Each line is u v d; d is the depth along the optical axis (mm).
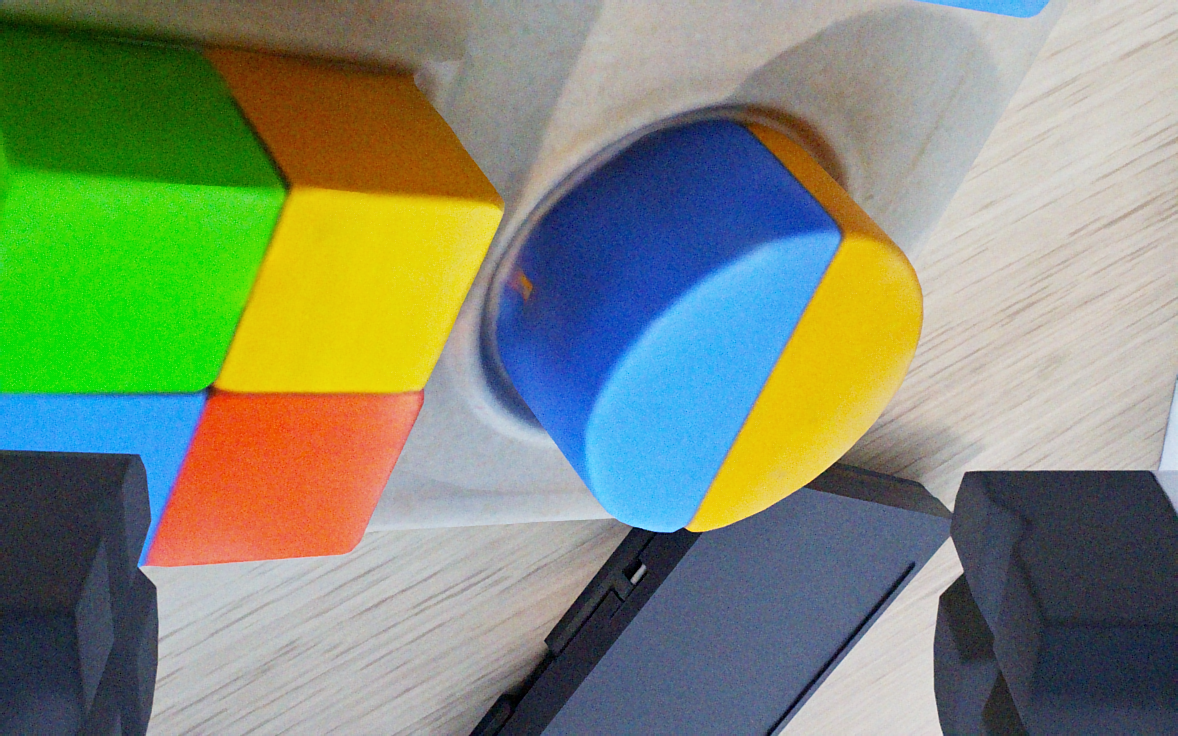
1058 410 371
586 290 218
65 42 179
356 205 178
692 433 227
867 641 393
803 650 354
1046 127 302
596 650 314
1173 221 345
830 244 216
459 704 321
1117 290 351
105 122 170
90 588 90
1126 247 342
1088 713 93
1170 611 91
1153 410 394
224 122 178
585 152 221
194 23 185
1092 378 370
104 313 172
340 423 198
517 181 221
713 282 211
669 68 221
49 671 88
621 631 311
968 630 106
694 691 340
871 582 351
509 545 297
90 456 99
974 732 105
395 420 201
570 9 208
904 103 245
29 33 177
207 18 185
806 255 215
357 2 194
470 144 214
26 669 88
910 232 264
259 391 189
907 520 341
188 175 168
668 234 215
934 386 338
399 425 202
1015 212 314
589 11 209
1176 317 372
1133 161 324
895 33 236
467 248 189
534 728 319
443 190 184
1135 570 94
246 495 198
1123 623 90
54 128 165
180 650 269
